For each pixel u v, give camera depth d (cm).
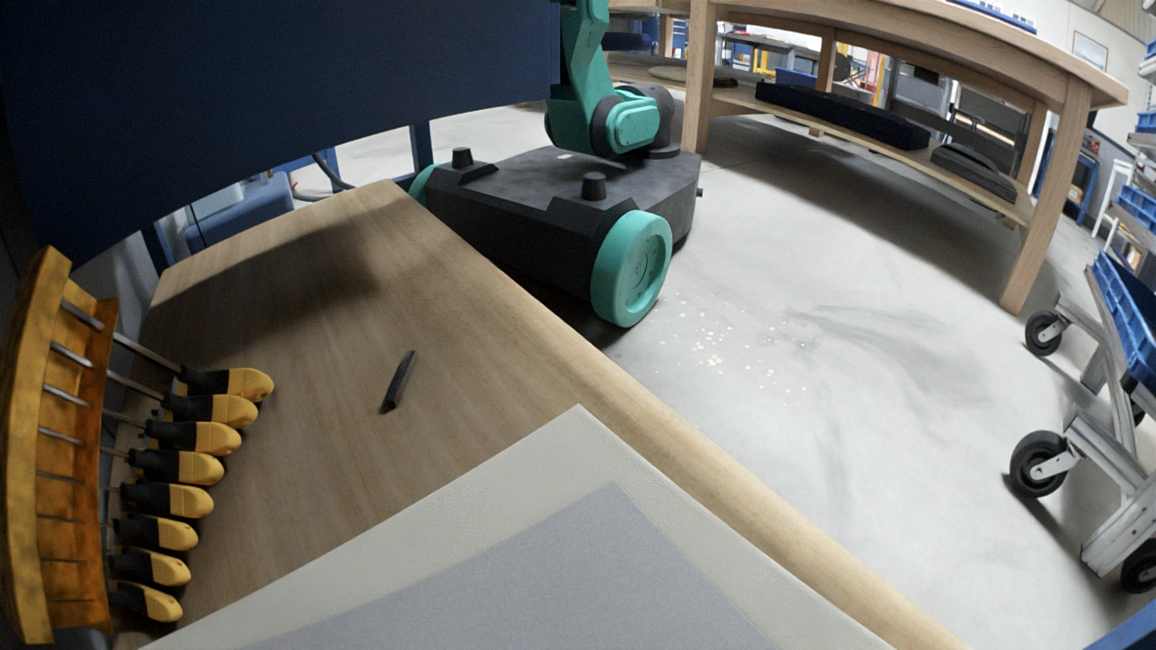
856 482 52.4
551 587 18.4
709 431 61.2
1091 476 41.7
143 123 22.3
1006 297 87.9
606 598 18.0
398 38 36.6
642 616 17.2
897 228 127.0
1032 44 47.7
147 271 62.9
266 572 23.3
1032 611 28.5
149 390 24.3
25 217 18.3
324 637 14.7
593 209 69.6
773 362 72.7
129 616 15.4
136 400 34.2
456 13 38.8
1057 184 62.4
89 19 11.6
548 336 46.0
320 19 30.1
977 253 119.4
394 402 38.1
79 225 20.6
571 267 74.4
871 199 148.6
